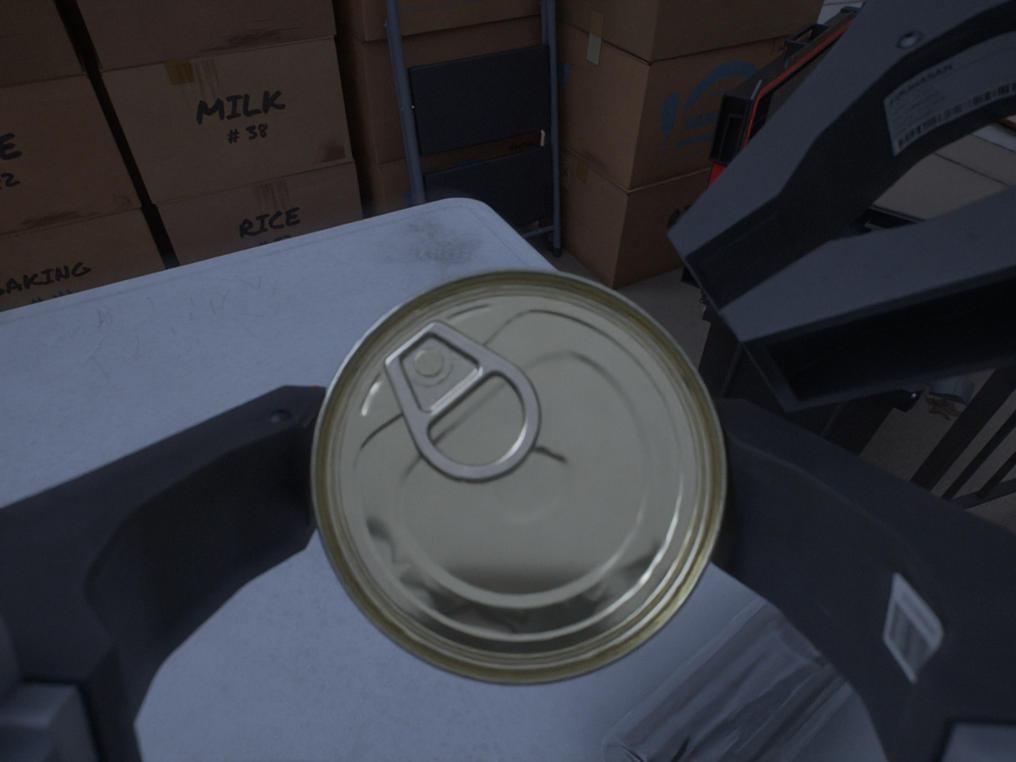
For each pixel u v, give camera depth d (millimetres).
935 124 126
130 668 82
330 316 551
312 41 1486
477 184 1690
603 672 339
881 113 121
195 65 1406
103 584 75
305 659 343
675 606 105
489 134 1638
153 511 87
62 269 1538
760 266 129
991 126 2645
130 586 83
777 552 105
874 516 86
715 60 1484
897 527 83
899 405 1191
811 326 101
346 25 1553
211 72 1428
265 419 113
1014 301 105
